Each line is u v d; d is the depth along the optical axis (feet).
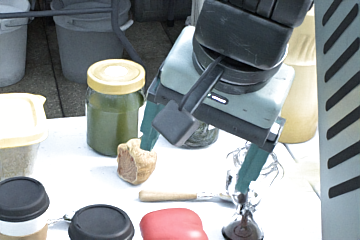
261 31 1.723
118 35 8.245
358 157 0.515
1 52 8.891
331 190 0.592
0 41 8.796
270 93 1.892
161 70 2.075
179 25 10.705
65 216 3.041
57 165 3.381
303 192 3.209
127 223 2.466
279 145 3.514
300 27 3.202
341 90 0.557
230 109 1.942
